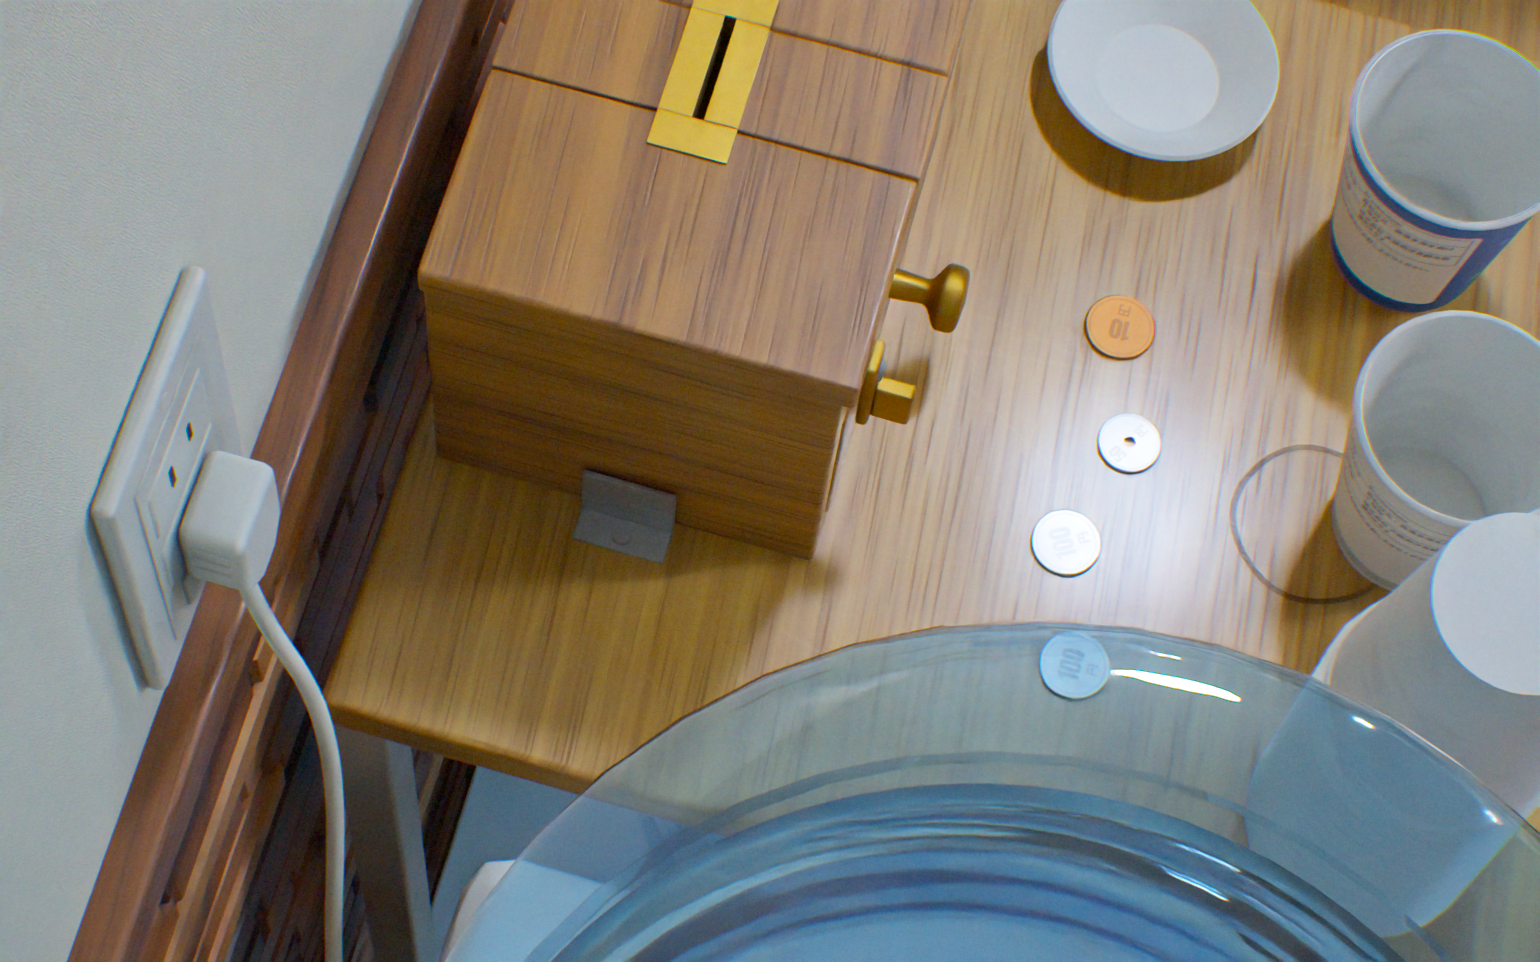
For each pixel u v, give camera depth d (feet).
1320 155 3.573
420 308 3.579
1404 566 3.272
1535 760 2.793
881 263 2.992
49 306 2.226
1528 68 3.328
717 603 3.324
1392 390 3.298
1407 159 3.525
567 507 3.362
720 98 3.055
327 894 3.233
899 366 3.444
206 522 2.672
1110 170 3.553
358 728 3.301
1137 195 3.542
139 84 2.297
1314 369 3.462
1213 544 3.373
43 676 2.477
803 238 3.000
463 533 3.345
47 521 2.371
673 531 3.355
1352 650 2.891
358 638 3.293
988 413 3.425
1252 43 3.573
